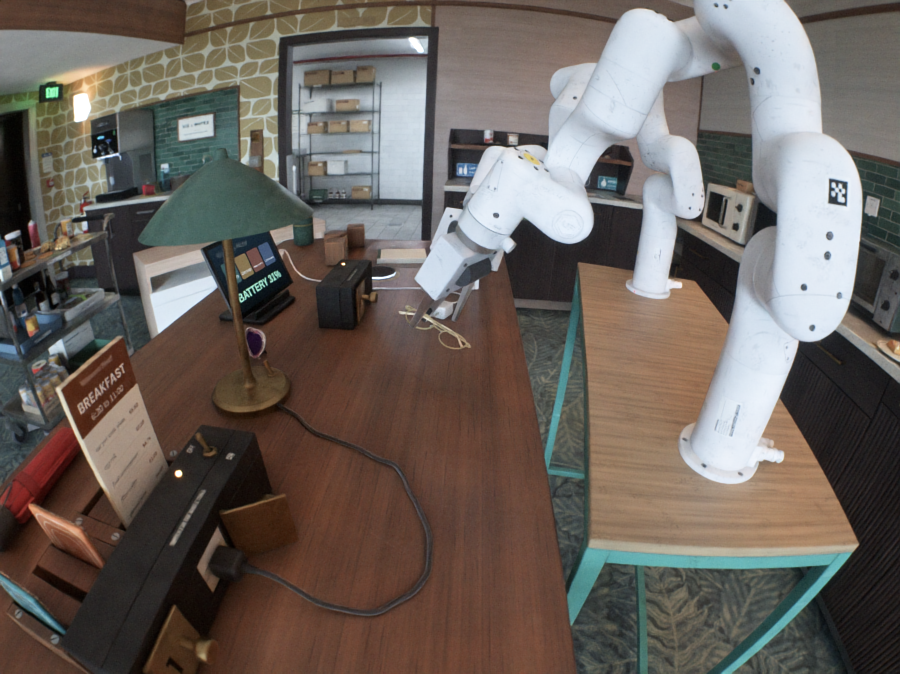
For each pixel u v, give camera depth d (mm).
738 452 467
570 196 534
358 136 6733
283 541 411
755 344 419
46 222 3278
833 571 369
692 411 618
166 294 2038
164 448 469
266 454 549
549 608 371
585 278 1160
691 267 2344
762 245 388
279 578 346
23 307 1443
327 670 299
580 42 2869
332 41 2975
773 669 864
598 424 590
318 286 857
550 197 535
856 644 719
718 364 483
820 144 261
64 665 213
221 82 3048
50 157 3114
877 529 815
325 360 782
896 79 991
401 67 6192
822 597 968
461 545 444
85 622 205
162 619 243
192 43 2852
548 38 2874
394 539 446
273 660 298
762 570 1241
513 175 528
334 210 6737
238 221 457
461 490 520
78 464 462
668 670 959
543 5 2744
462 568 416
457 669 312
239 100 3125
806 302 313
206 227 440
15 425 1457
